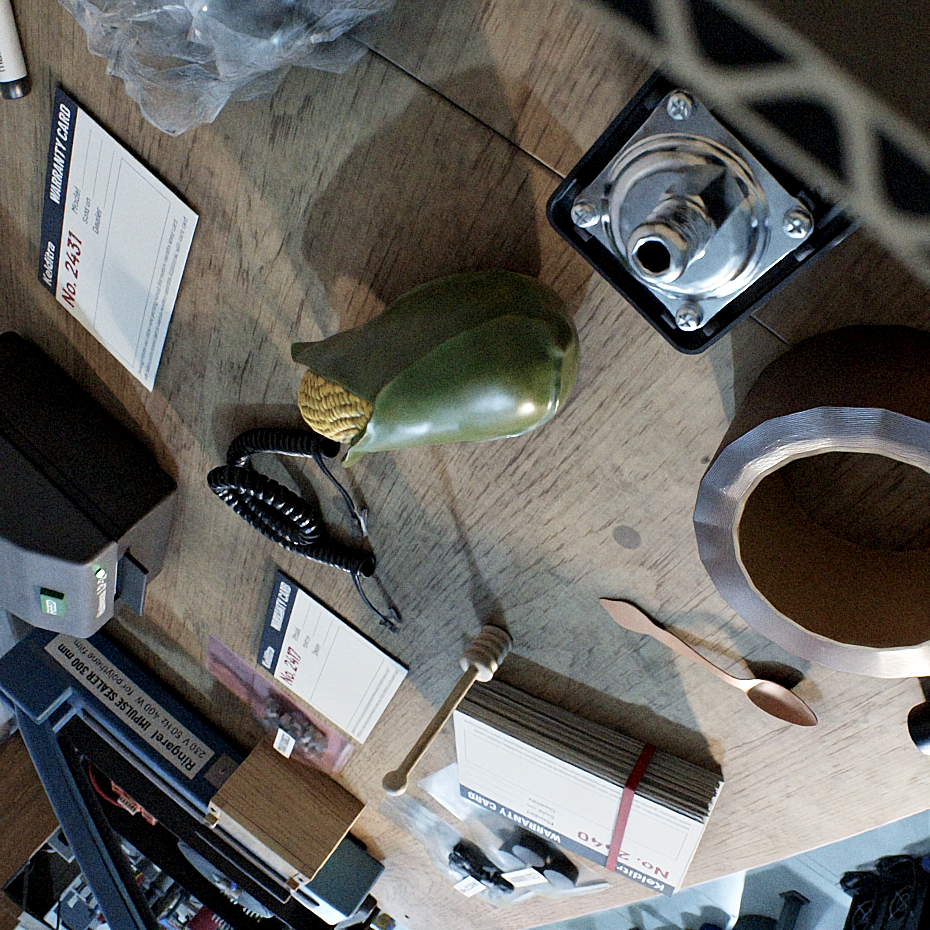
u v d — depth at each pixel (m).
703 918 2.442
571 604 0.409
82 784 0.768
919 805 0.366
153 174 0.376
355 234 0.338
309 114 0.312
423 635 0.499
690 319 0.208
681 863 0.452
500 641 0.446
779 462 0.238
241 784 0.711
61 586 0.503
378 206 0.323
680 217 0.158
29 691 0.770
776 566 0.282
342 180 0.324
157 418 0.513
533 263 0.302
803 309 0.259
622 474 0.341
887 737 0.351
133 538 0.520
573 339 0.274
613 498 0.352
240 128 0.334
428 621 0.486
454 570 0.442
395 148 0.302
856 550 0.298
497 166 0.285
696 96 0.177
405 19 0.267
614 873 0.571
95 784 1.324
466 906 0.786
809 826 0.420
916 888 1.660
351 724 0.633
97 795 1.415
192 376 0.463
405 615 0.496
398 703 0.573
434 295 0.289
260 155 0.338
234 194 0.359
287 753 0.697
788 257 0.194
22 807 1.401
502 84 0.265
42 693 0.775
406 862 0.791
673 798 0.422
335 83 0.297
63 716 0.831
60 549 0.477
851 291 0.247
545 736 0.458
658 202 0.167
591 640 0.418
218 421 0.476
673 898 2.453
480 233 0.306
